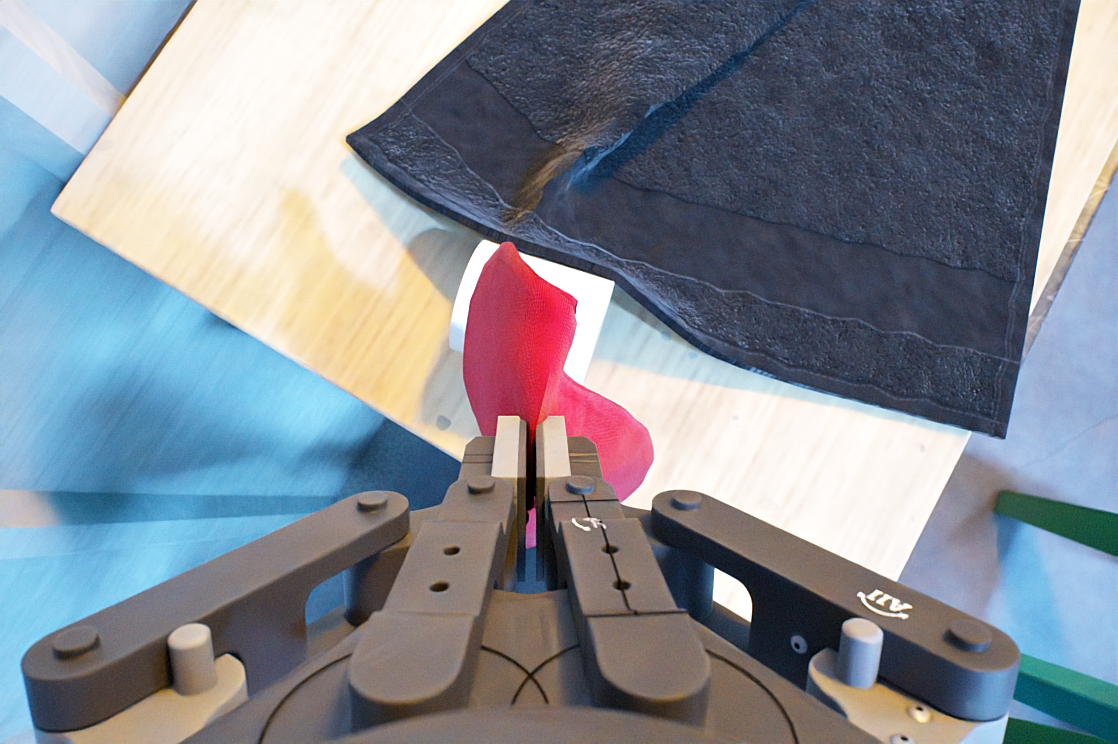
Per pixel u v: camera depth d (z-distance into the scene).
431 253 0.360
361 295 0.357
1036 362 1.173
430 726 0.051
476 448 0.172
